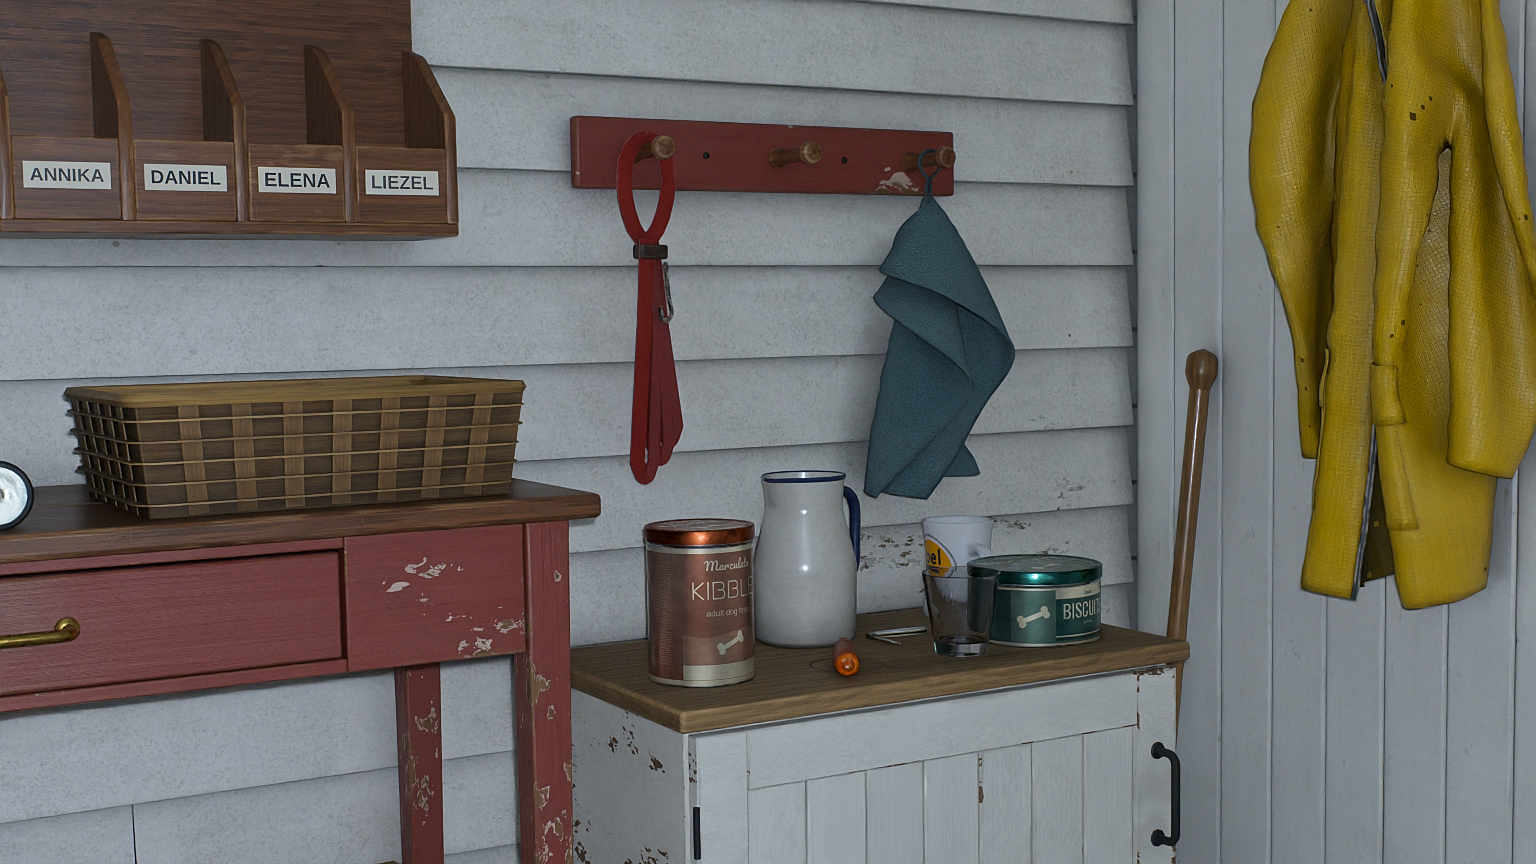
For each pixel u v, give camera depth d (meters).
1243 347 2.301
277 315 1.894
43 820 1.810
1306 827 2.250
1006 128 2.359
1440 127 1.920
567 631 1.626
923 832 1.891
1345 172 1.989
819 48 2.205
